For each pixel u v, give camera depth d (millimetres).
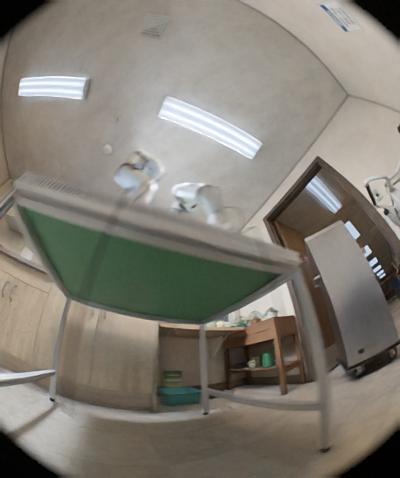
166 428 434
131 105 1297
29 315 638
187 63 1008
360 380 397
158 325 1117
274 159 1832
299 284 507
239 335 1538
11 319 522
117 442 225
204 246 428
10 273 685
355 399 255
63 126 1277
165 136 1617
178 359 1434
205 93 1267
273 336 1152
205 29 707
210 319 1014
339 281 911
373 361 517
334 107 1160
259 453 185
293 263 515
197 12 540
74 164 1703
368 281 736
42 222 349
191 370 1396
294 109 1311
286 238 2032
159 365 1310
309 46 646
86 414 365
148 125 1499
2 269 646
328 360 961
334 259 1020
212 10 517
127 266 522
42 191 257
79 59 722
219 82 1172
